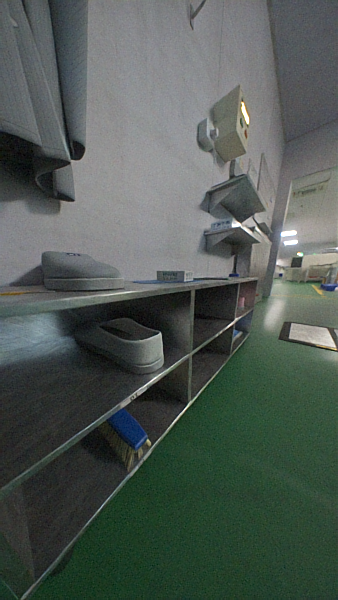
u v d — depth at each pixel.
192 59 0.586
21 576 0.141
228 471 0.284
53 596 0.175
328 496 0.251
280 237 2.221
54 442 0.149
